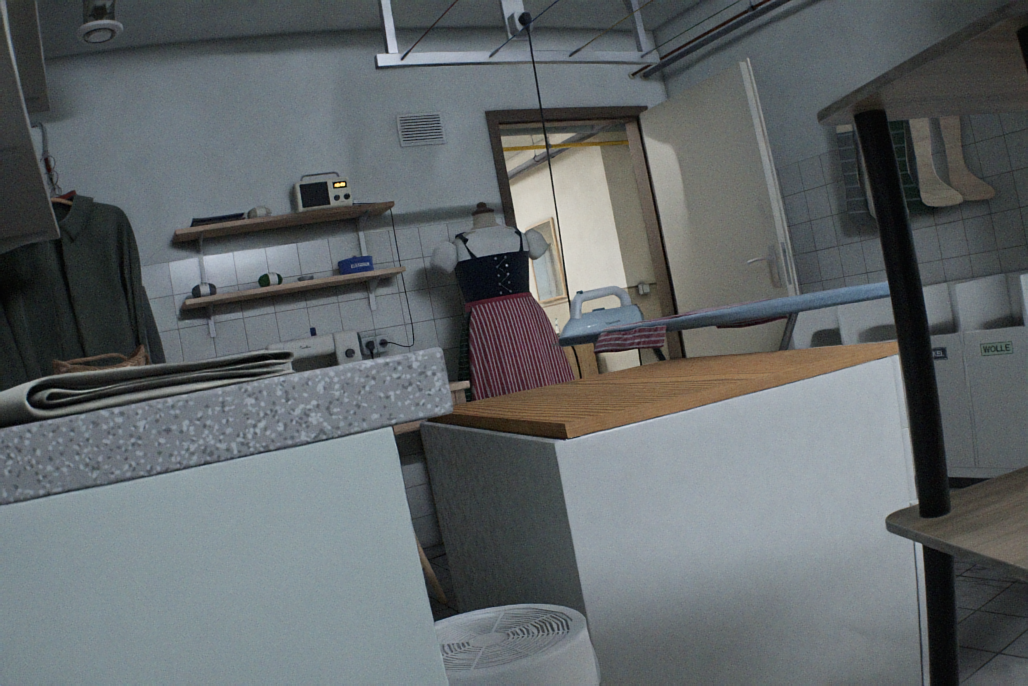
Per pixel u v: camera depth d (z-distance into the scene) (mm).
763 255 3999
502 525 1399
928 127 3268
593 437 1139
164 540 425
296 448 465
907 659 1334
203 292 3452
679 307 4680
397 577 485
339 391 479
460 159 4213
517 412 1411
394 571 485
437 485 1776
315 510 466
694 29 4527
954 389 2999
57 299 2177
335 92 3930
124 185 3438
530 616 1051
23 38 1526
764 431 1238
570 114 4519
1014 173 3006
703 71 4538
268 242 3739
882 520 1318
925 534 584
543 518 1208
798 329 3760
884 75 530
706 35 4453
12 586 381
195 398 440
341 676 464
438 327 4096
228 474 445
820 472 1273
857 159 3732
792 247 4213
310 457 468
